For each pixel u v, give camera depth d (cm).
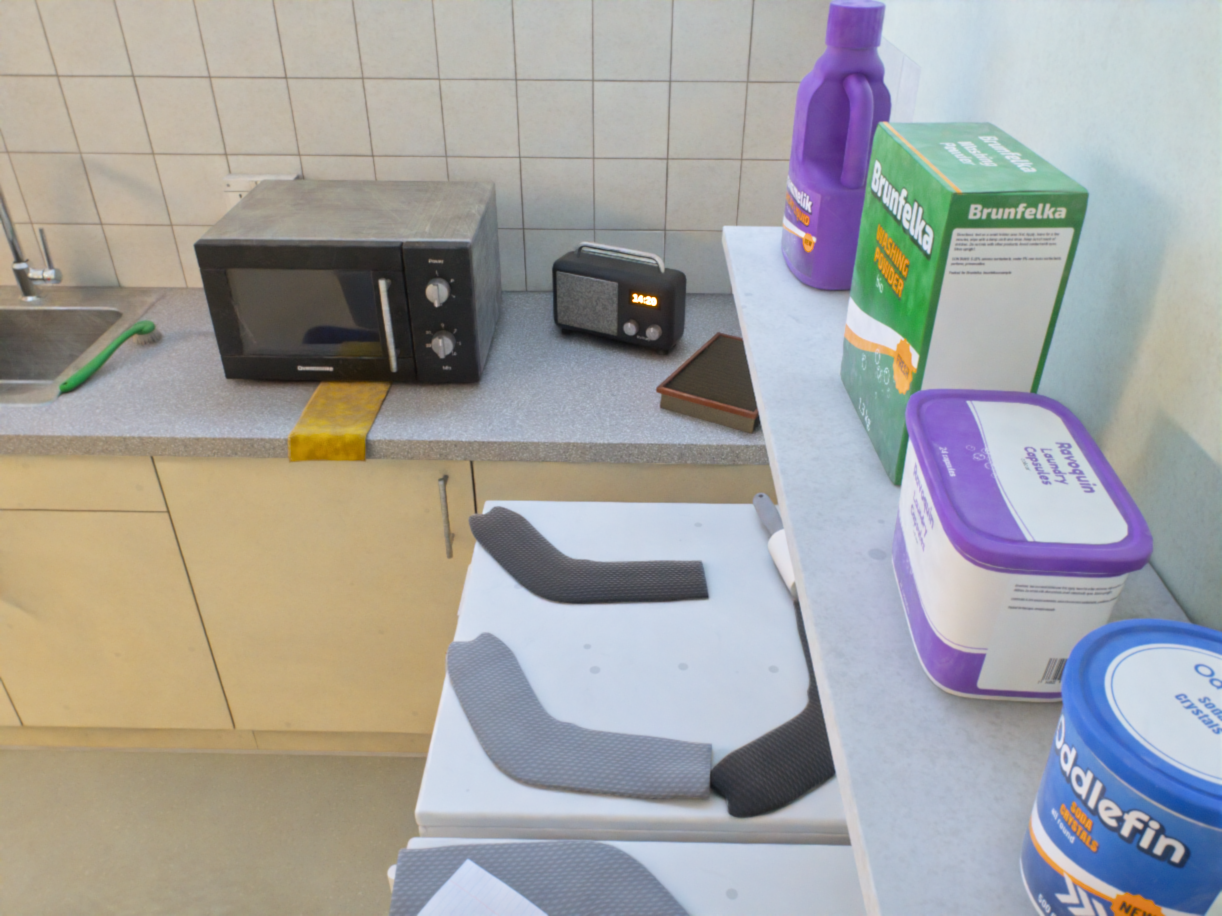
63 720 203.1
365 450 158.4
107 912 185.2
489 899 95.6
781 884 98.1
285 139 193.9
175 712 201.1
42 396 169.7
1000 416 61.8
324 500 170.6
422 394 171.4
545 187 198.2
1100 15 76.8
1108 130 75.3
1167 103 67.0
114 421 163.1
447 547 170.3
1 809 204.6
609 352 185.7
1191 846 37.4
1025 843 47.0
